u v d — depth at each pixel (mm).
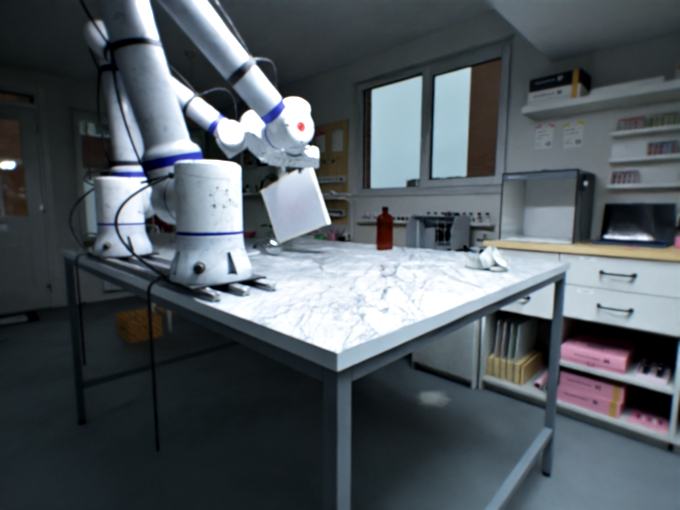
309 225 1612
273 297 849
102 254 1356
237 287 863
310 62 3588
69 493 1451
